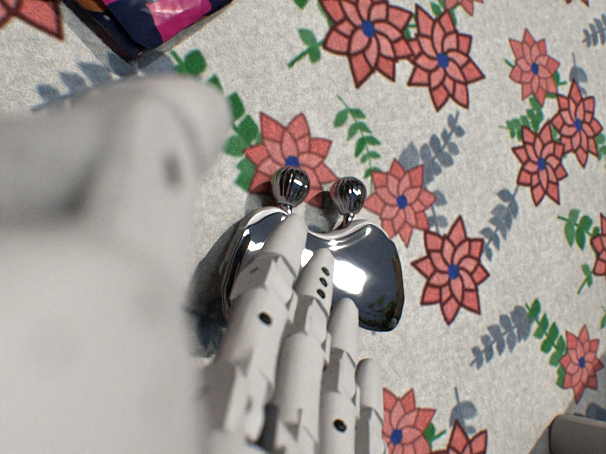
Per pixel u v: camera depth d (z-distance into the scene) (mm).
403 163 265
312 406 103
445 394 272
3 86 175
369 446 125
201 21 213
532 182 319
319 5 244
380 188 257
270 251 125
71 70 186
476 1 301
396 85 266
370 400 142
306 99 237
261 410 82
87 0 181
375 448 132
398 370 257
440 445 269
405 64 270
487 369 290
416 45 274
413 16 274
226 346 92
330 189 229
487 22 305
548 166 328
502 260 301
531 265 314
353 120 250
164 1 186
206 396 76
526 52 322
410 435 259
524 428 303
